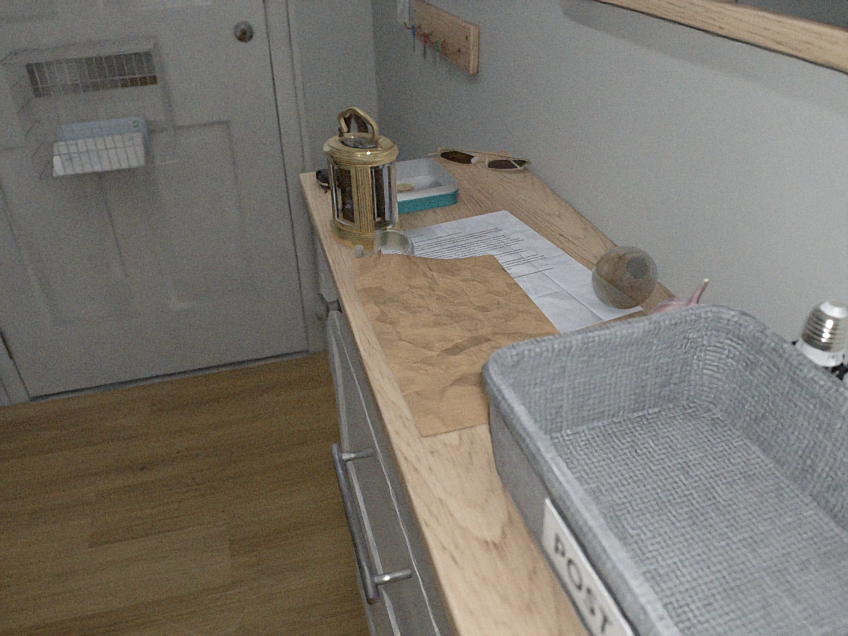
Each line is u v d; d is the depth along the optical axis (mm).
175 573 1523
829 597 356
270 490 1737
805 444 414
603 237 742
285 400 2044
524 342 427
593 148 750
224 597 1470
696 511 410
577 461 449
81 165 1636
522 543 399
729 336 463
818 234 461
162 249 1935
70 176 1750
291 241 2023
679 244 624
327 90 1814
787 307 502
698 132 569
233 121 1792
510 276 669
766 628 342
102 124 1695
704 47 542
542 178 895
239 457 1841
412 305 626
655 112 624
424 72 1356
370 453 720
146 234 1888
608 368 457
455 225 773
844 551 381
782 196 488
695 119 570
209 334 2112
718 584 366
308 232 2018
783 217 491
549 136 853
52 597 1467
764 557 380
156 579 1509
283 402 2037
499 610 362
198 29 1649
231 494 1727
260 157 1864
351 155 676
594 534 301
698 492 423
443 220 786
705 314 457
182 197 1865
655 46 606
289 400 2044
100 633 1393
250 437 1908
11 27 1530
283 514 1669
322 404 2026
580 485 431
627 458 450
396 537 654
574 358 441
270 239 2001
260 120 1810
